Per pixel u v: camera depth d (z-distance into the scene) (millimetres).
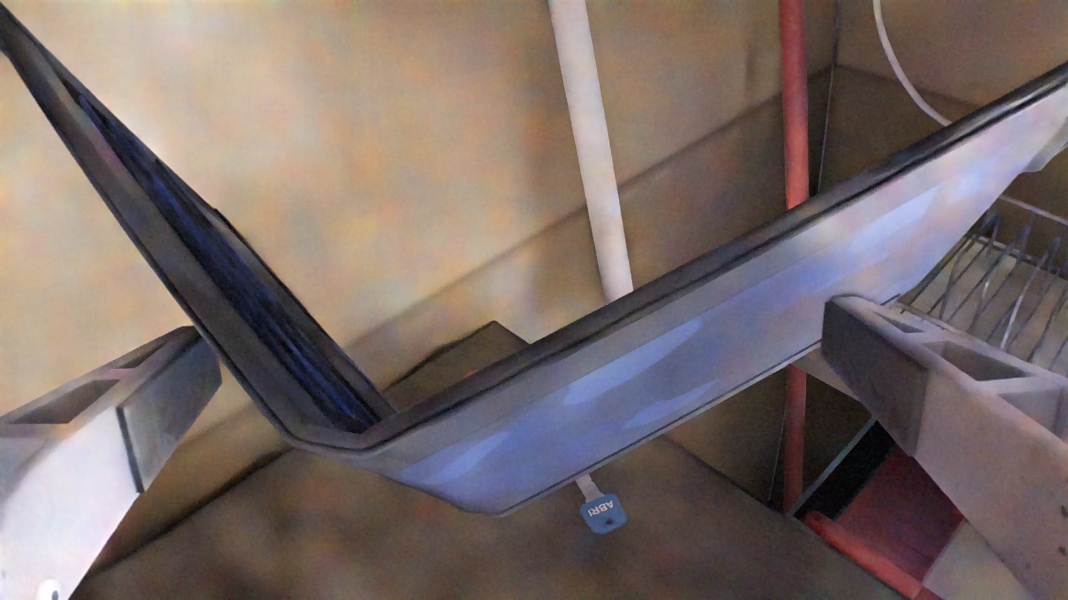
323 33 396
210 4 347
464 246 537
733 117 706
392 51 430
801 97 667
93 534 67
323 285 467
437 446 81
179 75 351
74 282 355
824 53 778
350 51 412
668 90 621
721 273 76
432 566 395
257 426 475
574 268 634
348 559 402
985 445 66
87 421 69
